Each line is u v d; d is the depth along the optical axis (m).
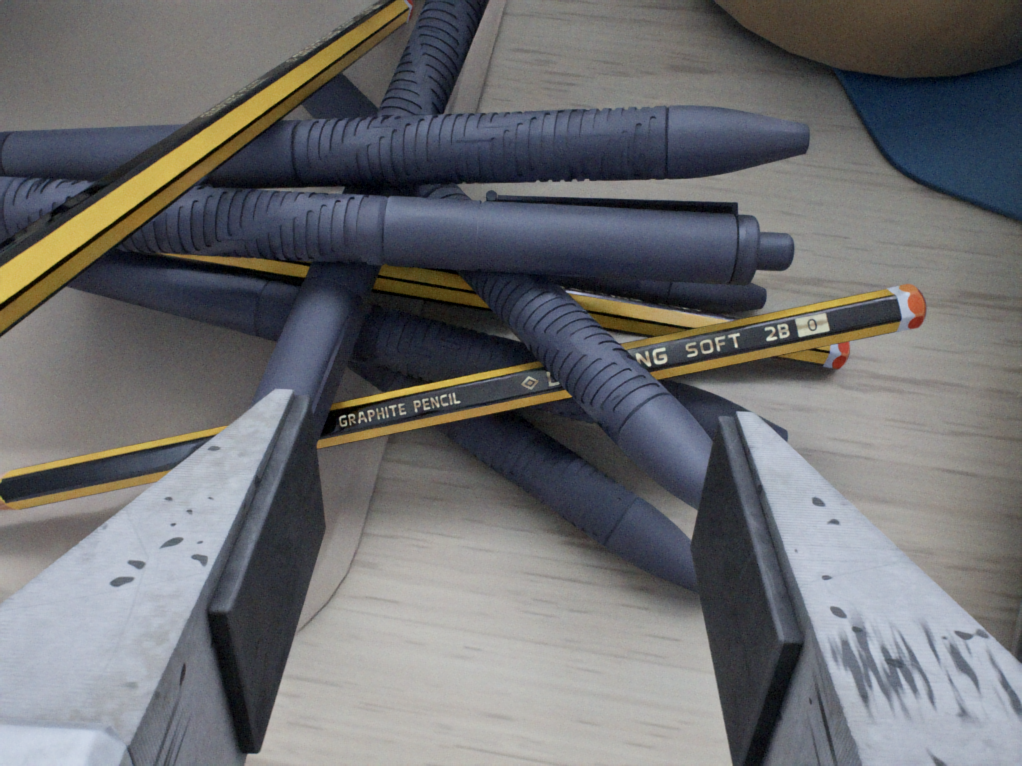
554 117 0.131
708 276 0.133
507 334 0.175
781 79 0.197
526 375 0.142
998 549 0.156
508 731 0.146
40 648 0.066
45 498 0.150
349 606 0.155
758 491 0.088
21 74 0.201
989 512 0.159
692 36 0.203
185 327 0.175
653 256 0.131
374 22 0.180
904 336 0.172
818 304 0.140
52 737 0.055
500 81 0.199
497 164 0.133
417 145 0.135
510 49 0.202
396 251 0.133
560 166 0.132
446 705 0.148
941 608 0.073
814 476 0.088
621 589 0.155
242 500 0.082
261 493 0.085
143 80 0.200
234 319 0.153
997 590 0.153
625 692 0.148
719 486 0.096
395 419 0.143
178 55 0.202
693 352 0.139
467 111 0.194
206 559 0.075
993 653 0.069
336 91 0.176
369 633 0.153
